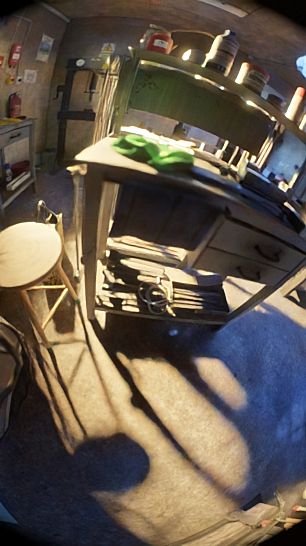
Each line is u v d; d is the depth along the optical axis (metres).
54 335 0.843
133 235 0.414
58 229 0.963
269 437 0.640
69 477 0.378
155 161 0.319
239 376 0.934
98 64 0.945
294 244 0.466
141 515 0.263
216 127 0.503
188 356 0.964
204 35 0.628
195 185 0.337
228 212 0.366
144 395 0.770
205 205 0.351
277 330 1.259
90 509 0.250
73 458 0.463
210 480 0.453
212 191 0.344
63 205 1.556
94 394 0.714
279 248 0.488
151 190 0.328
